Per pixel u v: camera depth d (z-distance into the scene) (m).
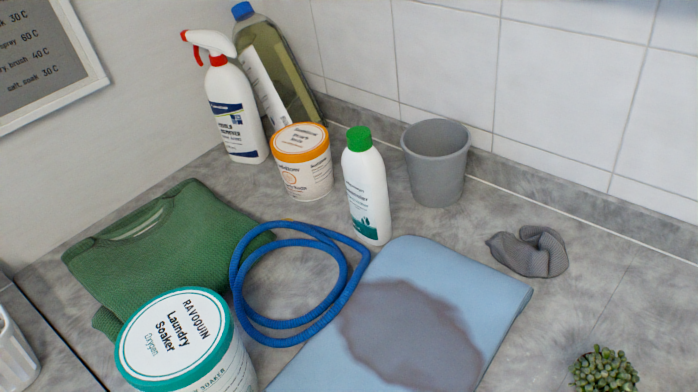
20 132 0.795
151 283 0.754
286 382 0.632
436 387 0.616
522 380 0.630
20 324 0.782
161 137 0.990
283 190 0.958
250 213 0.919
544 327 0.682
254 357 0.695
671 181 0.696
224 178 1.005
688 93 0.615
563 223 0.819
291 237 0.861
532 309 0.705
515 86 0.770
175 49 0.944
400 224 0.857
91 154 0.895
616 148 0.721
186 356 0.533
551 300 0.713
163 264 0.791
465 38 0.779
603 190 0.776
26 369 0.683
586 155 0.759
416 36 0.839
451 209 0.871
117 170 0.944
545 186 0.829
